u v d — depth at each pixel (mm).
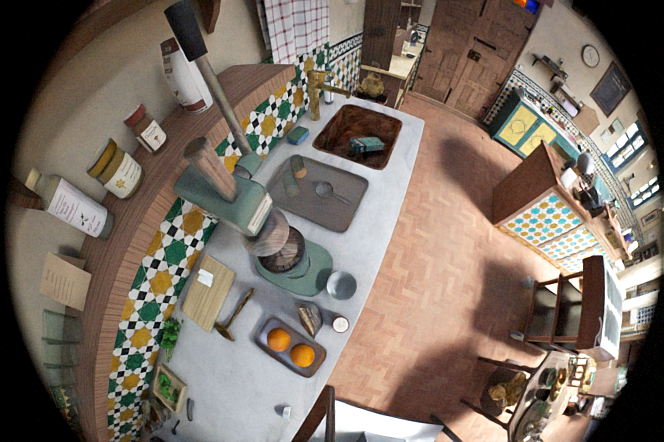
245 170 244
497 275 1434
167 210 236
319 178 727
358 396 1103
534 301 1101
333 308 554
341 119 978
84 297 134
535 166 1076
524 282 1315
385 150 1038
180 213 466
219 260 606
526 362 1037
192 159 125
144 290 382
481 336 1229
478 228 1621
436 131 2144
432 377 1131
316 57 705
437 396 1054
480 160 1986
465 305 1350
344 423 847
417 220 1650
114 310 154
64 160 96
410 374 1158
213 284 556
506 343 1166
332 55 822
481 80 1740
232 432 360
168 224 432
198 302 529
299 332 511
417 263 1503
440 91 2289
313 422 1005
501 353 1134
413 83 2402
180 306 534
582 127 982
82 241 176
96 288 148
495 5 671
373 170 746
